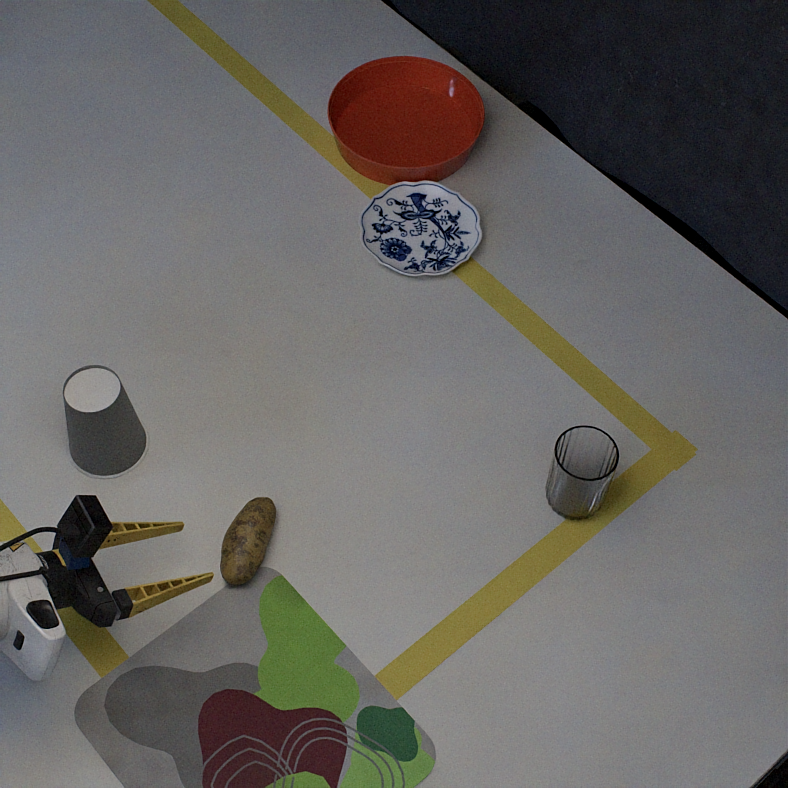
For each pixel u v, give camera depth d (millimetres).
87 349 1523
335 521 1407
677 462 1457
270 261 1601
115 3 1849
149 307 1558
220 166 1684
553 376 1517
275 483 1431
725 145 1514
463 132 1724
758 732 1290
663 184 1635
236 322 1549
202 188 1663
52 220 1628
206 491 1424
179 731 1276
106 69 1776
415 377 1512
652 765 1270
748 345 1548
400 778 1256
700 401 1503
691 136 1547
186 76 1773
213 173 1677
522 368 1522
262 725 1281
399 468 1445
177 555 1381
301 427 1471
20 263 1590
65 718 1282
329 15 1846
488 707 1298
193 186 1665
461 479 1439
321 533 1399
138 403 1484
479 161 1700
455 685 1310
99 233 1619
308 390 1499
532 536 1403
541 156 1707
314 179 1676
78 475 1431
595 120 1646
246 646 1326
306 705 1293
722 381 1519
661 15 1459
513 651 1331
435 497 1426
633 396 1505
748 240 1564
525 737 1282
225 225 1630
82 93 1750
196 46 1805
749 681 1319
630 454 1462
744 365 1532
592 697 1306
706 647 1338
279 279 1586
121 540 1313
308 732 1278
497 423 1480
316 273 1592
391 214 1635
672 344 1546
